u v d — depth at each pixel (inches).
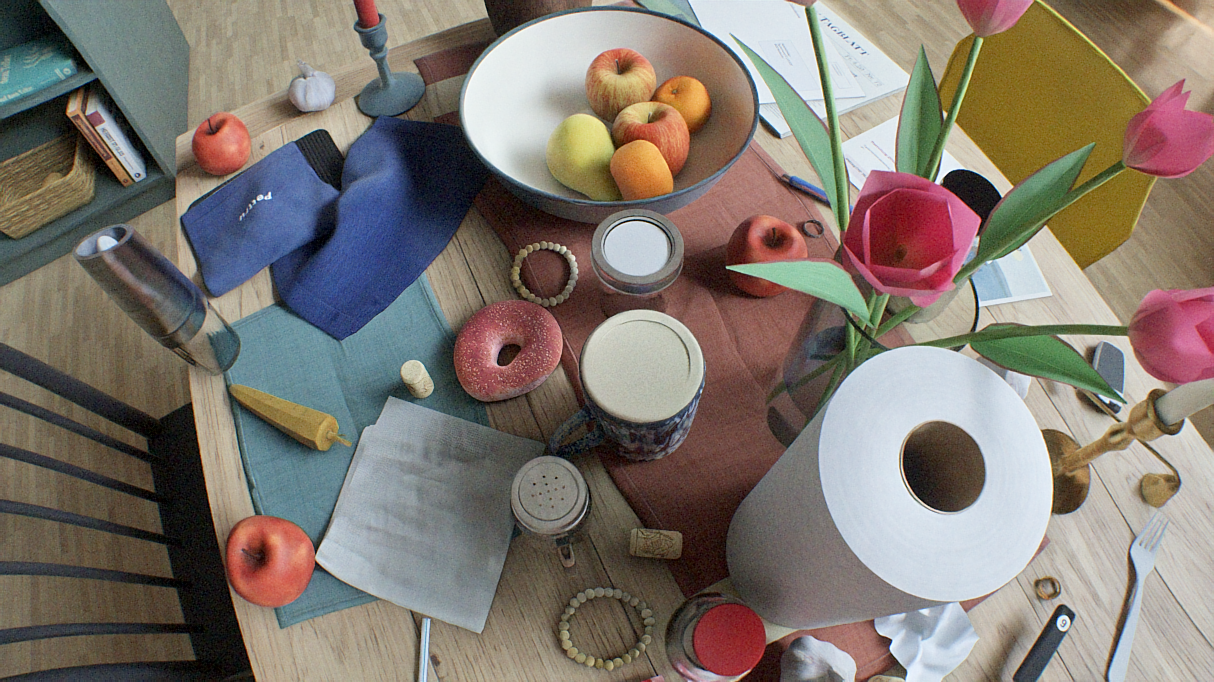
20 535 44.42
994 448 10.73
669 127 22.57
